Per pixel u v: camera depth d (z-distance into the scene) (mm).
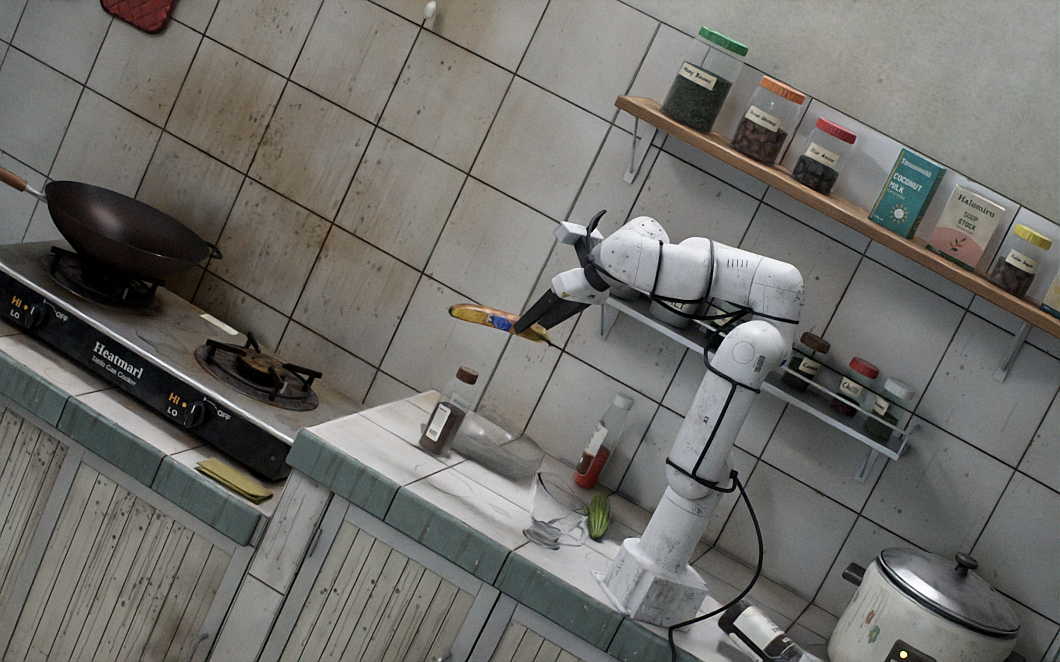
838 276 3319
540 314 3014
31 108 3795
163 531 3158
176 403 3232
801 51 3311
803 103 3311
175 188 3706
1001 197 3218
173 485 3113
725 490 2834
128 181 3738
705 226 3385
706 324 3271
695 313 3404
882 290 3297
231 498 3085
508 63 3471
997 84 3210
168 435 3214
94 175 3761
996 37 3203
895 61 3261
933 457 3294
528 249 3491
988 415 3257
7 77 3807
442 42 3508
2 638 3279
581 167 3446
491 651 2982
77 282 3364
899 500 3319
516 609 2962
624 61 3404
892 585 3004
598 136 3431
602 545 3169
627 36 3398
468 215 3521
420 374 3578
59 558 3229
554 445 3508
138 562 3179
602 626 2903
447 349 3557
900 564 3034
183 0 3666
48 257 3458
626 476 3471
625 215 3429
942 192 3249
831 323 3330
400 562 3020
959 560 3051
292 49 3602
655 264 2858
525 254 3493
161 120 3703
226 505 3085
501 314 3068
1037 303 3167
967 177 3234
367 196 3580
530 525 3102
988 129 3222
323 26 3578
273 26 3611
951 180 3242
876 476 3328
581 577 2982
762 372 2780
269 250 3653
